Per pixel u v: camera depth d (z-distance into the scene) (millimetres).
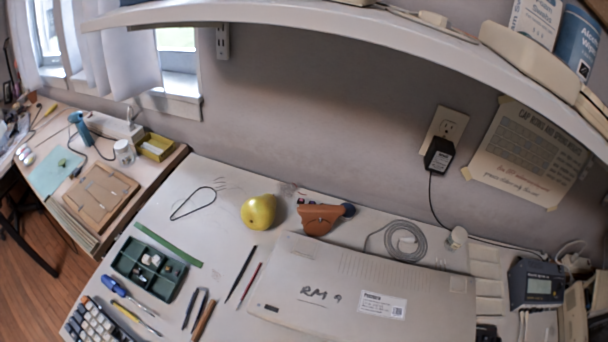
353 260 412
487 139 391
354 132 498
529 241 490
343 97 459
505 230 504
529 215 445
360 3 193
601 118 105
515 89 131
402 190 547
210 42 466
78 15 385
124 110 703
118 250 405
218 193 553
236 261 437
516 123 343
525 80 127
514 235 501
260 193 565
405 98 417
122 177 532
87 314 265
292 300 352
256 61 467
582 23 123
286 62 450
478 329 316
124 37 403
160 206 505
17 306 557
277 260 403
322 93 468
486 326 317
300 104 499
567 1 150
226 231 483
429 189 485
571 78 115
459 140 423
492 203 474
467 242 491
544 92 124
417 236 500
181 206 513
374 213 548
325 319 331
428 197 533
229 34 444
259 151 615
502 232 511
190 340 306
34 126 681
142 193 525
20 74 764
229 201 540
